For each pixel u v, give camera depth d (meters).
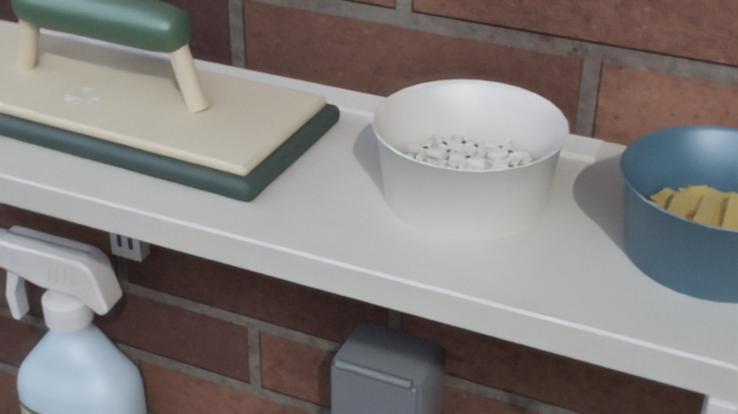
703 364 0.448
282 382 0.821
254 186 0.544
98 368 0.791
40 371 0.798
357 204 0.546
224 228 0.527
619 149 0.594
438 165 0.549
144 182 0.563
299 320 0.783
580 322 0.467
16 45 0.665
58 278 0.759
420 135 0.575
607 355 0.465
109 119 0.584
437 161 0.550
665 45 0.579
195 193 0.554
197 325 0.830
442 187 0.504
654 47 0.582
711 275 0.471
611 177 0.569
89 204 0.552
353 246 0.514
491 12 0.611
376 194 0.554
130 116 0.587
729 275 0.469
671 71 0.584
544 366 0.712
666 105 0.595
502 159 0.548
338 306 0.762
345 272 0.504
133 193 0.554
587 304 0.477
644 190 0.530
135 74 0.632
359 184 0.562
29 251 0.757
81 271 0.748
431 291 0.488
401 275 0.495
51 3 0.591
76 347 0.786
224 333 0.821
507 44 0.616
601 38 0.592
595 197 0.552
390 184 0.530
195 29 0.700
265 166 0.555
